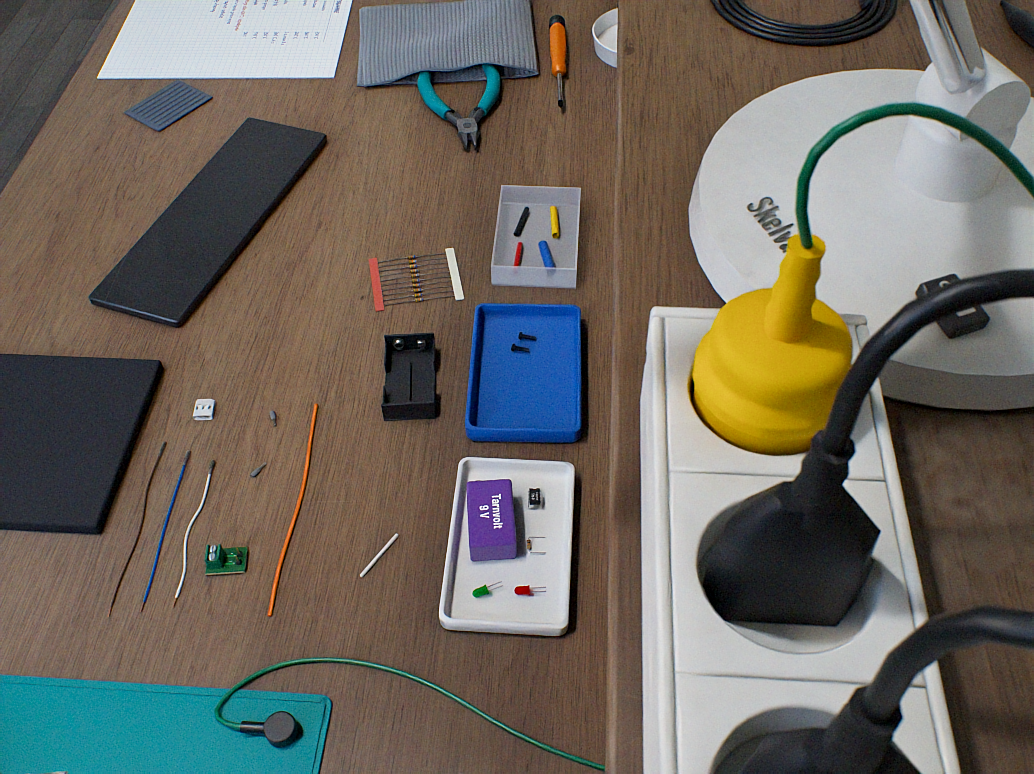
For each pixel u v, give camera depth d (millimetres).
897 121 359
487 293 724
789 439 241
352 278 736
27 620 564
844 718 162
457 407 657
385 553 588
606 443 637
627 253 352
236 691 534
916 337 300
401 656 547
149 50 930
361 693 534
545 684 536
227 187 792
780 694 206
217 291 729
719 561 221
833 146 351
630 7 455
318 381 673
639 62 427
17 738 519
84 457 623
